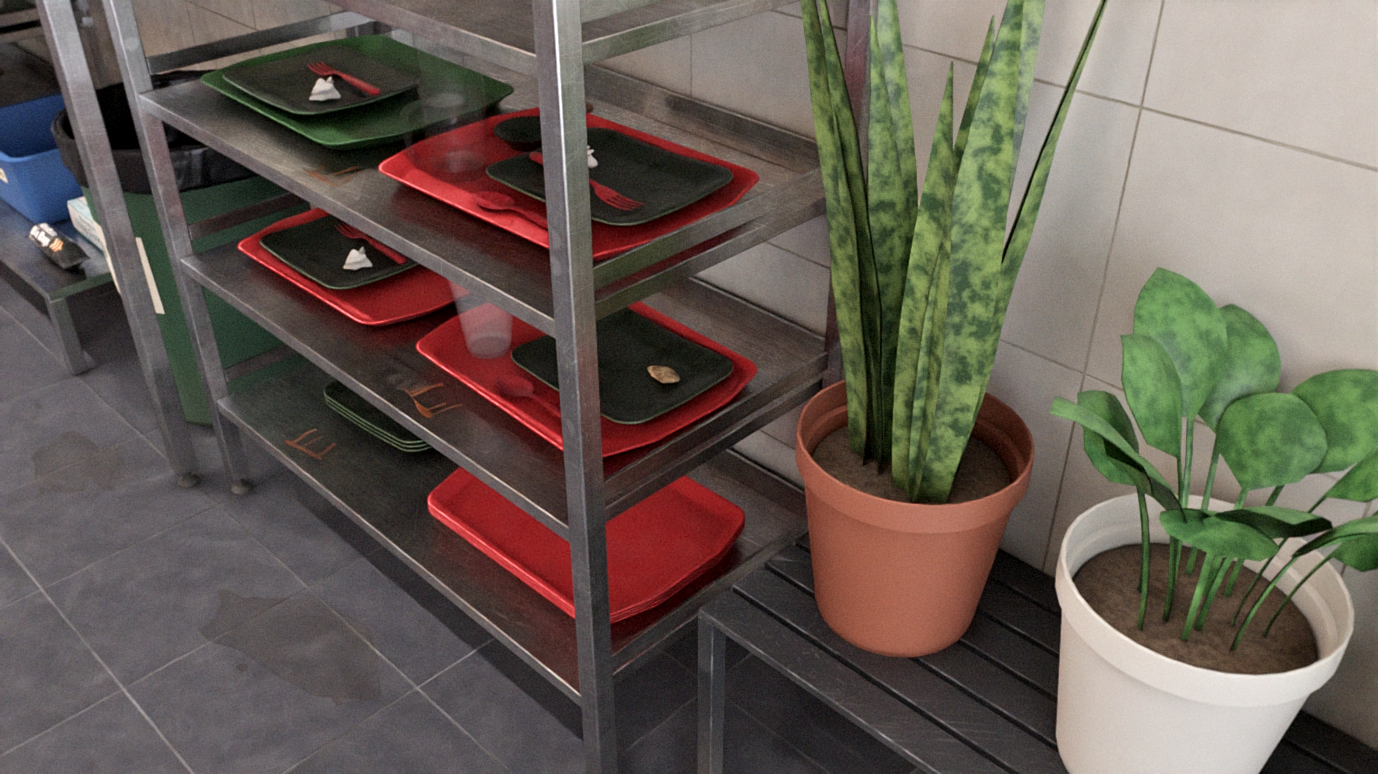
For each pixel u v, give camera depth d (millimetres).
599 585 1339
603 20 1115
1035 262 1303
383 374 1577
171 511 2071
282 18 2283
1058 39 1183
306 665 1770
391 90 1687
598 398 1214
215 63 2570
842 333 1277
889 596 1282
